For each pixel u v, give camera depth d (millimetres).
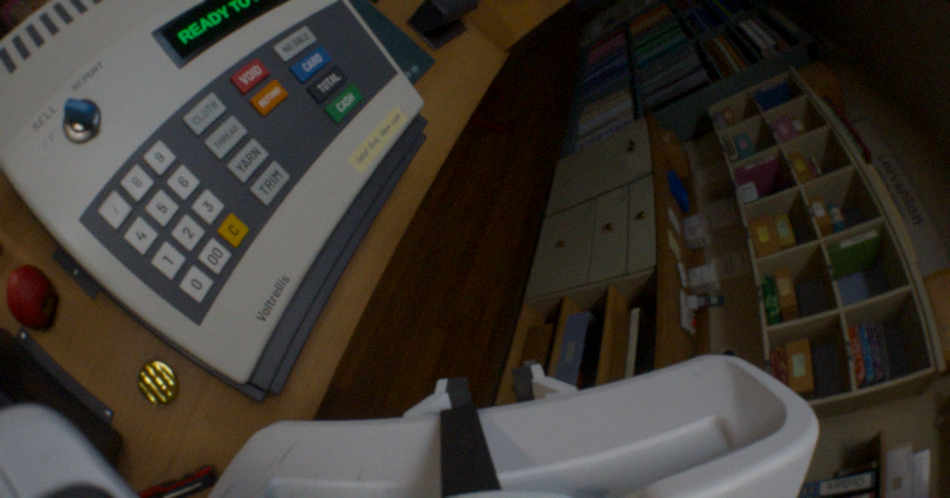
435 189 1789
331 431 111
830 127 1038
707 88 1825
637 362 1414
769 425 64
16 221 138
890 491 316
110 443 155
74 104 104
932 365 365
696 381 103
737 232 1508
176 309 183
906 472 303
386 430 111
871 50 962
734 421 76
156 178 177
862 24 918
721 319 1337
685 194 1808
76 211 123
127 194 157
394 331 1411
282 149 271
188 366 274
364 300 450
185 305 189
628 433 88
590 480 76
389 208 518
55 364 153
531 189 2370
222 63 221
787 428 56
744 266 1379
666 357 1076
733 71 1769
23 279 121
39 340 144
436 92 664
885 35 743
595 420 99
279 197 266
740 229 1502
